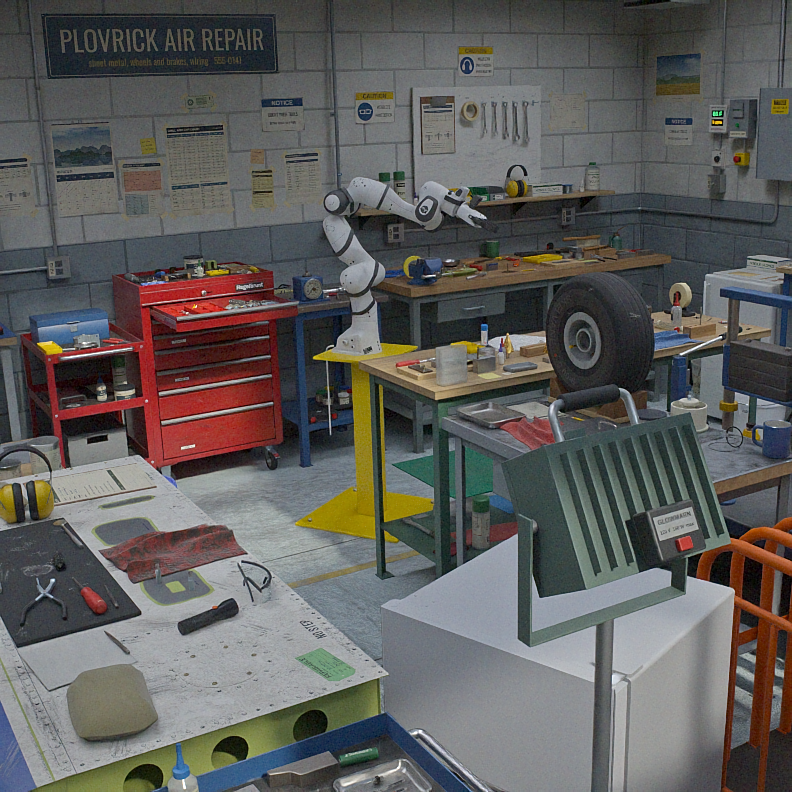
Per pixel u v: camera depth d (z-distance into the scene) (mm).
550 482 1008
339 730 1775
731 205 6347
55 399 4735
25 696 1856
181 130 5379
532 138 6436
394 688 2426
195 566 2366
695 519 1017
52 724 1767
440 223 4497
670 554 993
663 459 1063
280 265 5821
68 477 2966
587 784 2121
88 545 2503
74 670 1932
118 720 1714
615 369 3368
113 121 5201
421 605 2412
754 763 2965
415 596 2457
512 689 2193
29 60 4942
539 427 3406
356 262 4614
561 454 1009
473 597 2442
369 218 5906
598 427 3172
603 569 985
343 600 4057
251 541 4633
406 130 6028
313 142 5758
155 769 1839
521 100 6337
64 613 2121
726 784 2879
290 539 4642
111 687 1793
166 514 2682
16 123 4976
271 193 5699
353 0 5694
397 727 1786
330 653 1976
